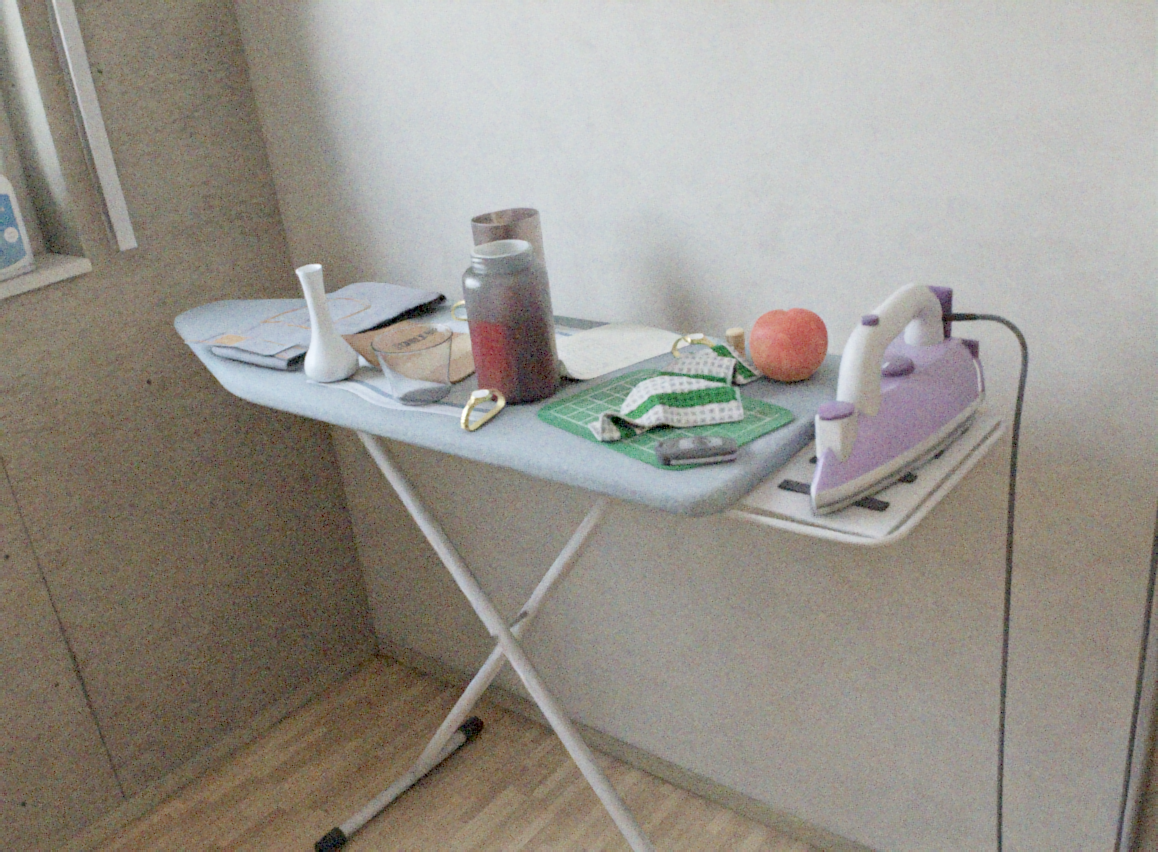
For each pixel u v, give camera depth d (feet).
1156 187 3.514
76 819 6.202
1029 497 4.221
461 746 6.743
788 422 3.646
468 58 5.134
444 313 5.219
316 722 7.125
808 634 5.199
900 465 3.359
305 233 6.441
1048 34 3.540
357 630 7.603
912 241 4.116
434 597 7.095
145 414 6.086
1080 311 3.827
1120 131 3.517
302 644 7.249
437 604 7.105
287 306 5.621
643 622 5.907
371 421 4.141
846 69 4.019
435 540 5.027
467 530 6.588
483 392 3.910
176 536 6.376
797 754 5.559
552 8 4.729
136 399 6.029
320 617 7.324
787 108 4.224
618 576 5.889
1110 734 4.390
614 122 4.755
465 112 5.278
